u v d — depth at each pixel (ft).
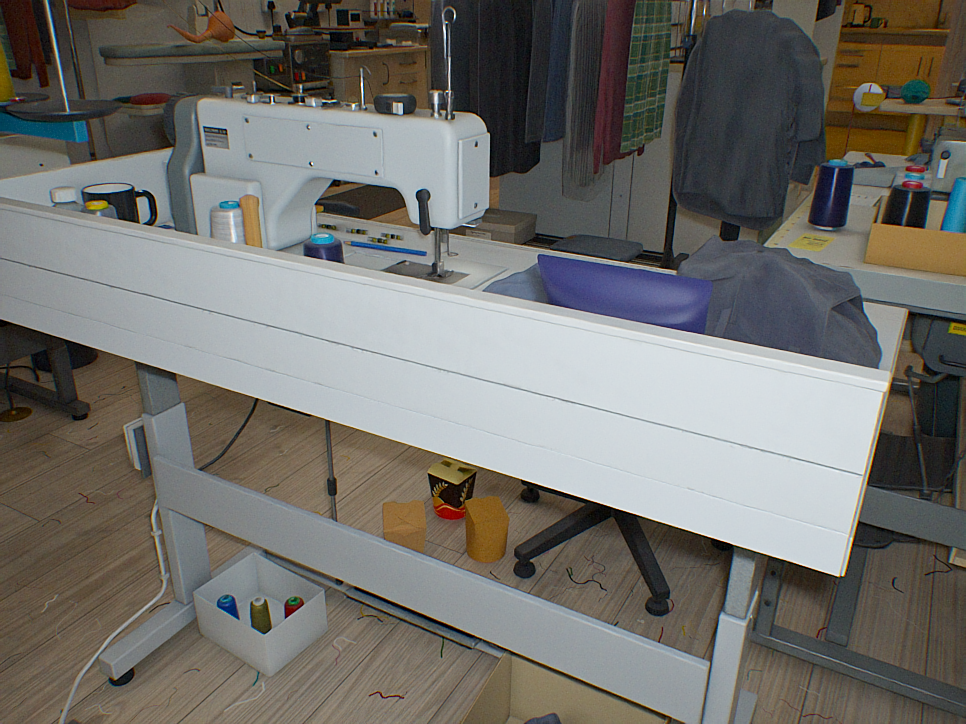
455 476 6.175
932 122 19.509
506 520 5.713
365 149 3.588
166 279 2.979
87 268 3.193
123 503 6.462
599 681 3.500
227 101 3.941
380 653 5.019
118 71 14.168
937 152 4.798
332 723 4.531
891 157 6.638
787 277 2.748
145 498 6.530
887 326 3.341
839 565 2.068
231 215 3.564
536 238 11.915
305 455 7.171
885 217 3.895
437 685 4.791
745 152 5.030
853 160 6.490
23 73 11.403
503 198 12.564
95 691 4.719
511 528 6.219
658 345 2.099
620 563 5.849
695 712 3.298
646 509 2.298
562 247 10.792
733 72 4.994
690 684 3.259
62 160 6.881
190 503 4.565
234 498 4.340
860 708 4.672
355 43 17.178
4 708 4.599
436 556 5.897
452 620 3.827
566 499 6.589
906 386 8.341
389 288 2.465
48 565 5.752
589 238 11.190
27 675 4.823
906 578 5.734
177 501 4.623
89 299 3.260
